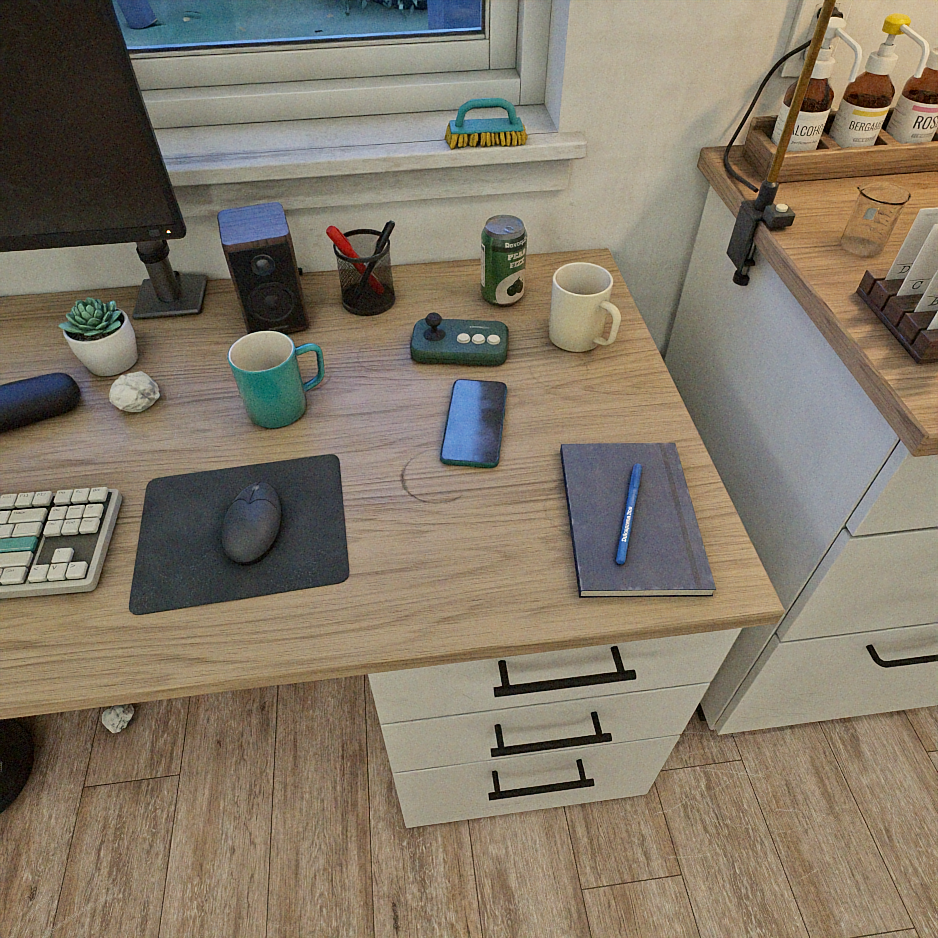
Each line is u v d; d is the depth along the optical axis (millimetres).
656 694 915
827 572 900
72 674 694
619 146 1080
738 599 741
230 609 740
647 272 1257
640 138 1075
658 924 1180
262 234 934
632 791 1220
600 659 817
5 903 1211
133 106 749
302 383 911
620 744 1037
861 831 1271
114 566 777
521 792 1031
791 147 986
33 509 793
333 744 1384
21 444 901
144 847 1266
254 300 980
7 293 1132
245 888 1222
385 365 996
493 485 848
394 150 1016
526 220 1152
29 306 1098
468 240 1166
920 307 750
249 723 1413
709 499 830
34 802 1319
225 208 1062
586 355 1005
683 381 1288
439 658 711
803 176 998
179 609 741
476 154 1020
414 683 802
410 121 1081
